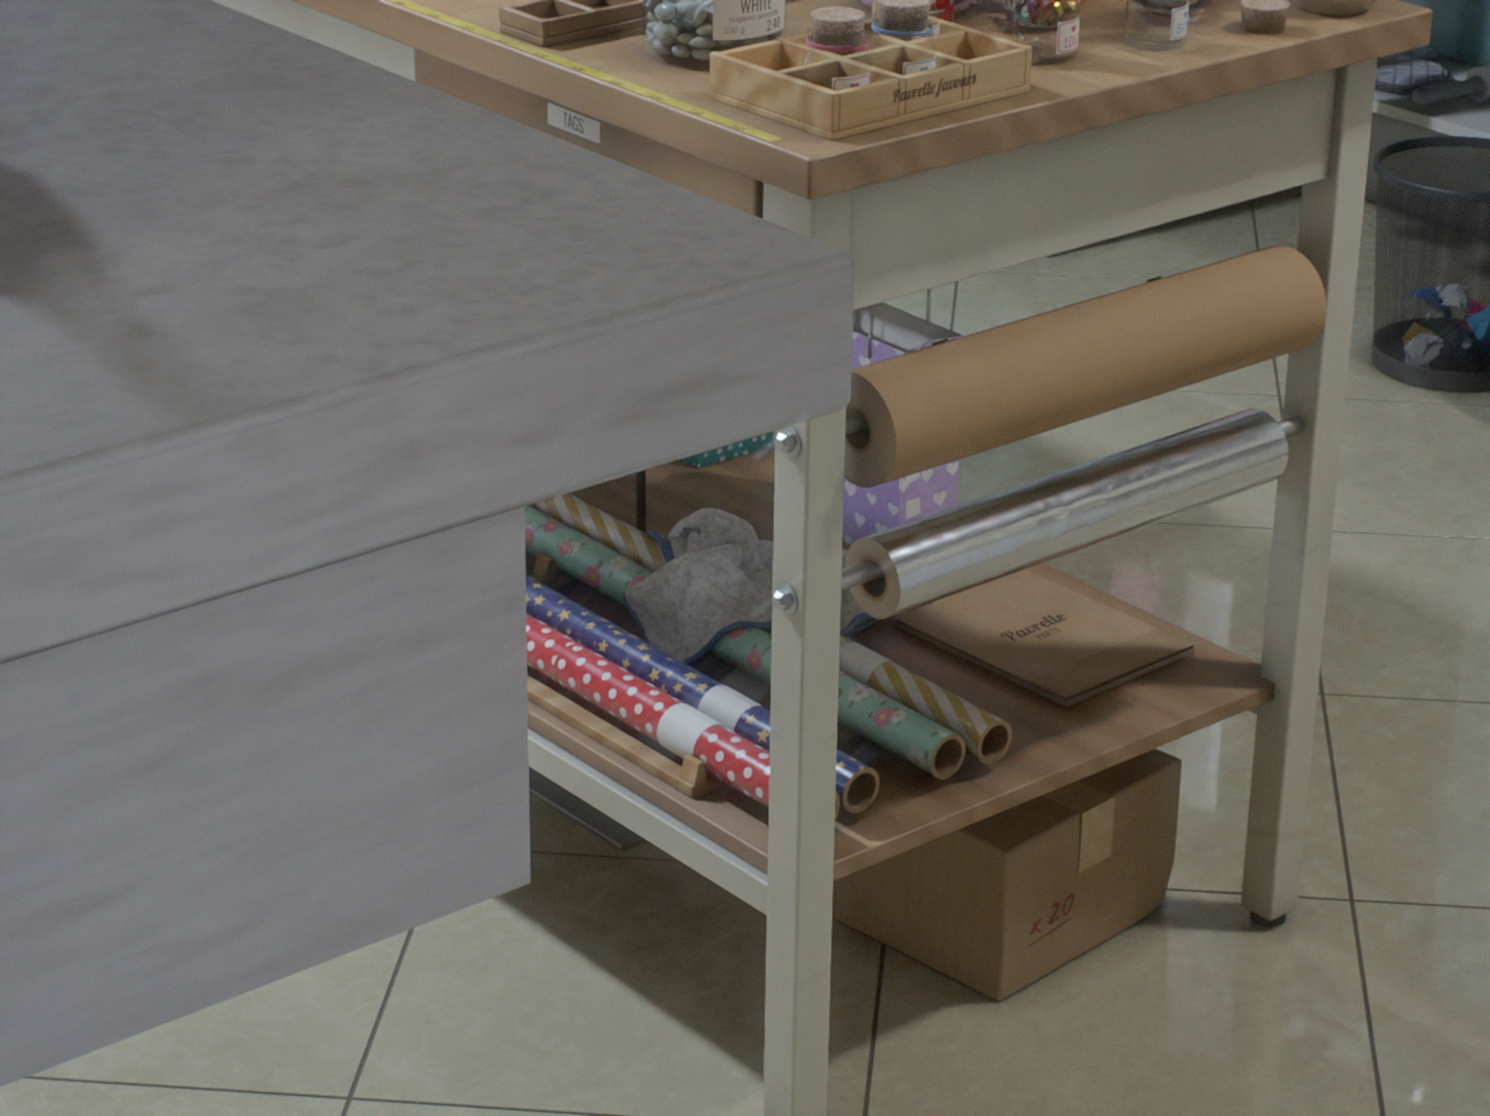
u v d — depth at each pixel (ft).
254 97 1.790
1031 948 9.958
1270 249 9.363
